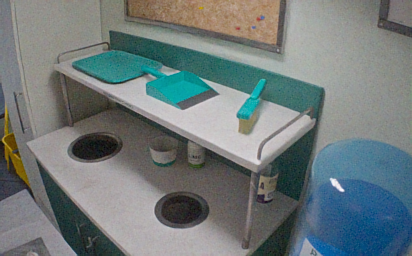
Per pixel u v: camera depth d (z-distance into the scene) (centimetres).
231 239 91.7
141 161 125.7
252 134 82.2
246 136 81.2
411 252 82.8
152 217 98.7
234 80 107.6
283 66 95.3
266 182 95.5
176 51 121.7
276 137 81.2
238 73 105.4
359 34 75.5
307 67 89.9
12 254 99.9
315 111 90.8
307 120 90.1
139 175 117.7
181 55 120.6
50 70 142.3
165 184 113.7
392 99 75.2
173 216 136.4
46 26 132.3
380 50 73.0
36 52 133.1
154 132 146.2
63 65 130.4
